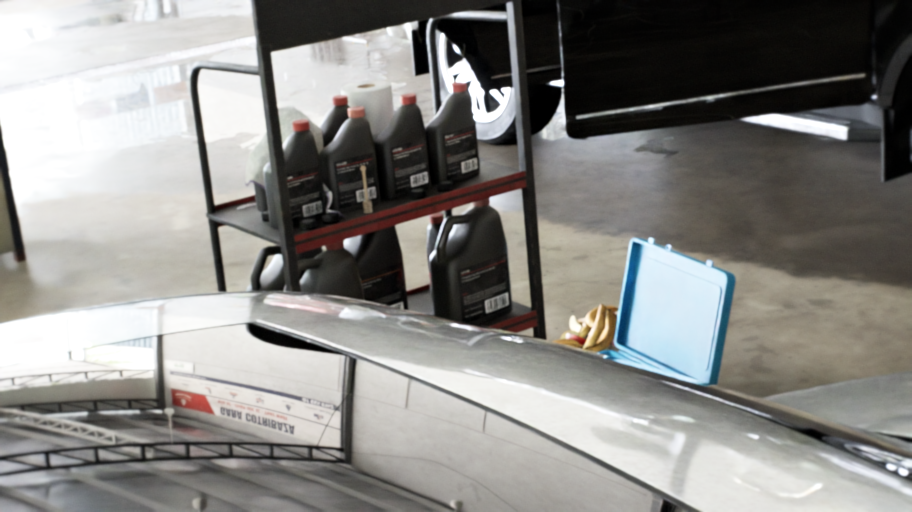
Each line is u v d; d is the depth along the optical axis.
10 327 1.519
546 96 7.530
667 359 4.806
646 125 5.763
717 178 6.938
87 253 6.685
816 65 5.782
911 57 5.629
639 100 5.729
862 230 6.121
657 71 5.694
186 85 9.755
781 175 6.899
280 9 3.522
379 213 3.778
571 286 5.807
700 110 5.771
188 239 6.751
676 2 5.614
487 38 6.498
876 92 5.908
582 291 5.748
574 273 5.937
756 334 5.227
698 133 7.674
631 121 5.747
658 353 4.844
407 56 10.020
